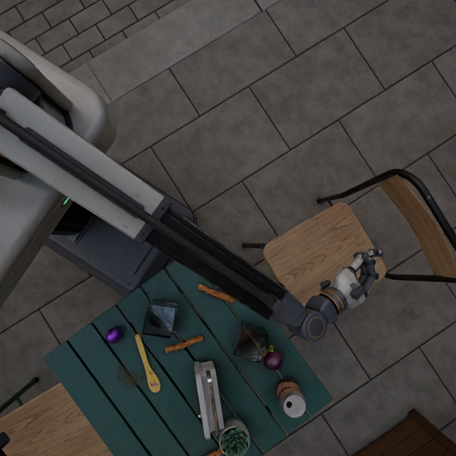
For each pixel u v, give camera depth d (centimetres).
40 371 165.1
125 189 52.1
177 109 174.2
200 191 172.2
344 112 176.6
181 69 175.4
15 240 60.2
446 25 180.8
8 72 44.9
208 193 172.3
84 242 143.2
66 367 96.0
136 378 96.4
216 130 174.2
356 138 176.1
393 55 179.1
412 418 164.5
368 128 176.5
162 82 174.7
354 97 177.2
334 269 126.4
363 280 78.6
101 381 96.1
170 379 97.2
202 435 96.1
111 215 52.0
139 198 52.9
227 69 176.1
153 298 97.8
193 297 98.1
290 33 178.1
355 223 127.5
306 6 179.1
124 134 172.7
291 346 98.2
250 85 176.0
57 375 95.8
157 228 51.7
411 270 173.1
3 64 44.4
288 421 97.0
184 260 57.4
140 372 96.5
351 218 127.6
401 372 170.2
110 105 173.3
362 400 168.9
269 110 175.5
